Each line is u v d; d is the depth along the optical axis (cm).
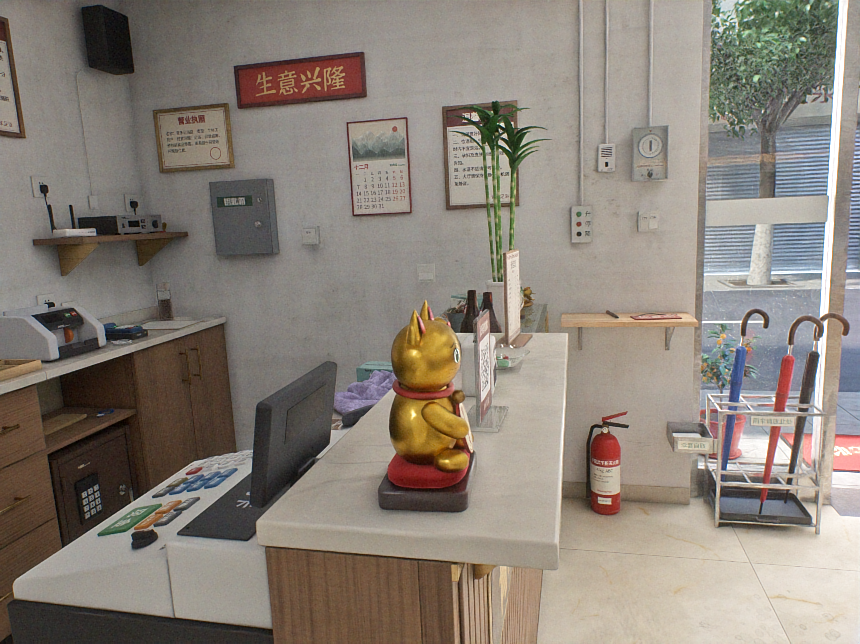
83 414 251.5
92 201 285.5
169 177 315.0
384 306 301.1
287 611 66.9
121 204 305.4
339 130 290.8
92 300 286.7
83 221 273.1
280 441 73.2
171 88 306.2
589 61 261.3
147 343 261.3
